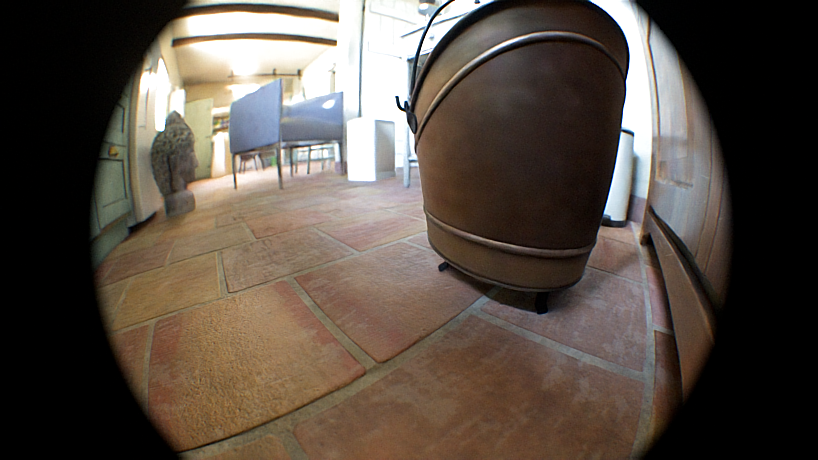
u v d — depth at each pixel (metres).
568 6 0.124
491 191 0.247
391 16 1.917
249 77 4.887
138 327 0.186
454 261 0.332
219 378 0.169
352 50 1.864
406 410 0.173
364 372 0.214
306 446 0.128
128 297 0.237
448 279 0.392
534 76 0.173
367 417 0.164
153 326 0.203
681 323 0.130
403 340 0.260
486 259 0.283
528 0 0.135
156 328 0.200
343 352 0.238
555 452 0.113
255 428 0.132
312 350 0.236
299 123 1.429
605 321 0.253
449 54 0.213
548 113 0.184
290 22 2.774
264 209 0.893
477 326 0.280
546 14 0.137
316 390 0.185
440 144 0.281
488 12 0.160
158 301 0.258
